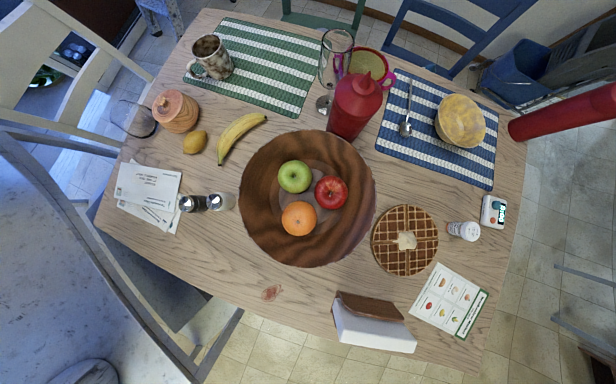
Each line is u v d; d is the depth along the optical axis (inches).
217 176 17.85
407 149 18.37
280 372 40.57
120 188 17.11
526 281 44.13
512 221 17.54
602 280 38.58
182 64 19.59
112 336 16.58
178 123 16.34
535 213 46.95
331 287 16.59
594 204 47.57
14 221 18.19
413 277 16.75
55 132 48.66
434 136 18.61
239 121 17.12
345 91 10.91
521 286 43.93
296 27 20.35
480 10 39.67
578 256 45.29
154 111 15.47
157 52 52.79
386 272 16.82
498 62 40.82
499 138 18.85
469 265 16.90
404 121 18.32
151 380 16.05
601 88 12.35
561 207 47.30
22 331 16.68
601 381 40.75
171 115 15.43
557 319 41.88
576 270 41.41
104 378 15.46
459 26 24.37
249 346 41.50
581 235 46.17
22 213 18.32
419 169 18.19
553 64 34.10
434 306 16.22
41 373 16.19
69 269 17.48
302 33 20.22
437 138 18.58
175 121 15.97
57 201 19.31
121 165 17.45
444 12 23.64
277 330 42.31
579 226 46.54
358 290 16.57
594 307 43.47
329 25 33.75
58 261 17.59
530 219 46.68
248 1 55.73
